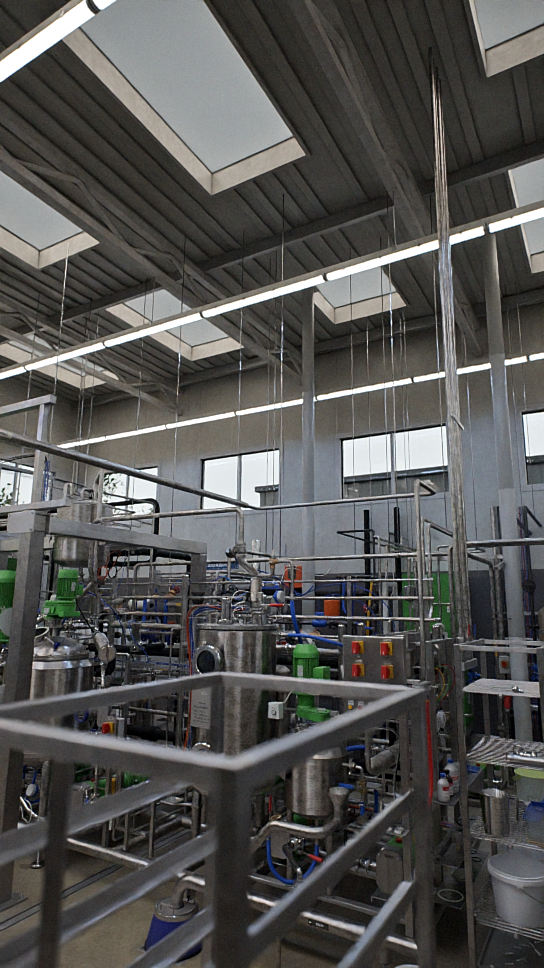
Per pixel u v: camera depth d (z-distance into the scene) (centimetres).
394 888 303.6
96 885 380.5
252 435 1072.0
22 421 1184.5
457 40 467.5
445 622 780.6
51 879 60.4
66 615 451.4
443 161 468.7
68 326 955.4
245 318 850.2
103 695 95.4
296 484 1005.0
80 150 580.6
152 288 805.9
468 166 595.2
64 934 83.0
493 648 293.2
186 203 660.3
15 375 1153.9
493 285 657.5
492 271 661.0
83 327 951.3
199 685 117.6
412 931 280.0
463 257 750.0
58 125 550.9
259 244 720.4
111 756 59.3
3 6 444.9
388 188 531.8
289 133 592.3
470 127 547.5
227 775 52.2
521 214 465.2
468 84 506.6
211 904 114.8
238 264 774.2
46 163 598.2
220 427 1114.1
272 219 685.9
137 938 320.4
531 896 274.9
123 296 834.3
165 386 1134.1
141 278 812.8
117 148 582.0
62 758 62.8
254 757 55.0
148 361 1085.4
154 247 739.3
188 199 648.8
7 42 473.4
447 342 417.7
